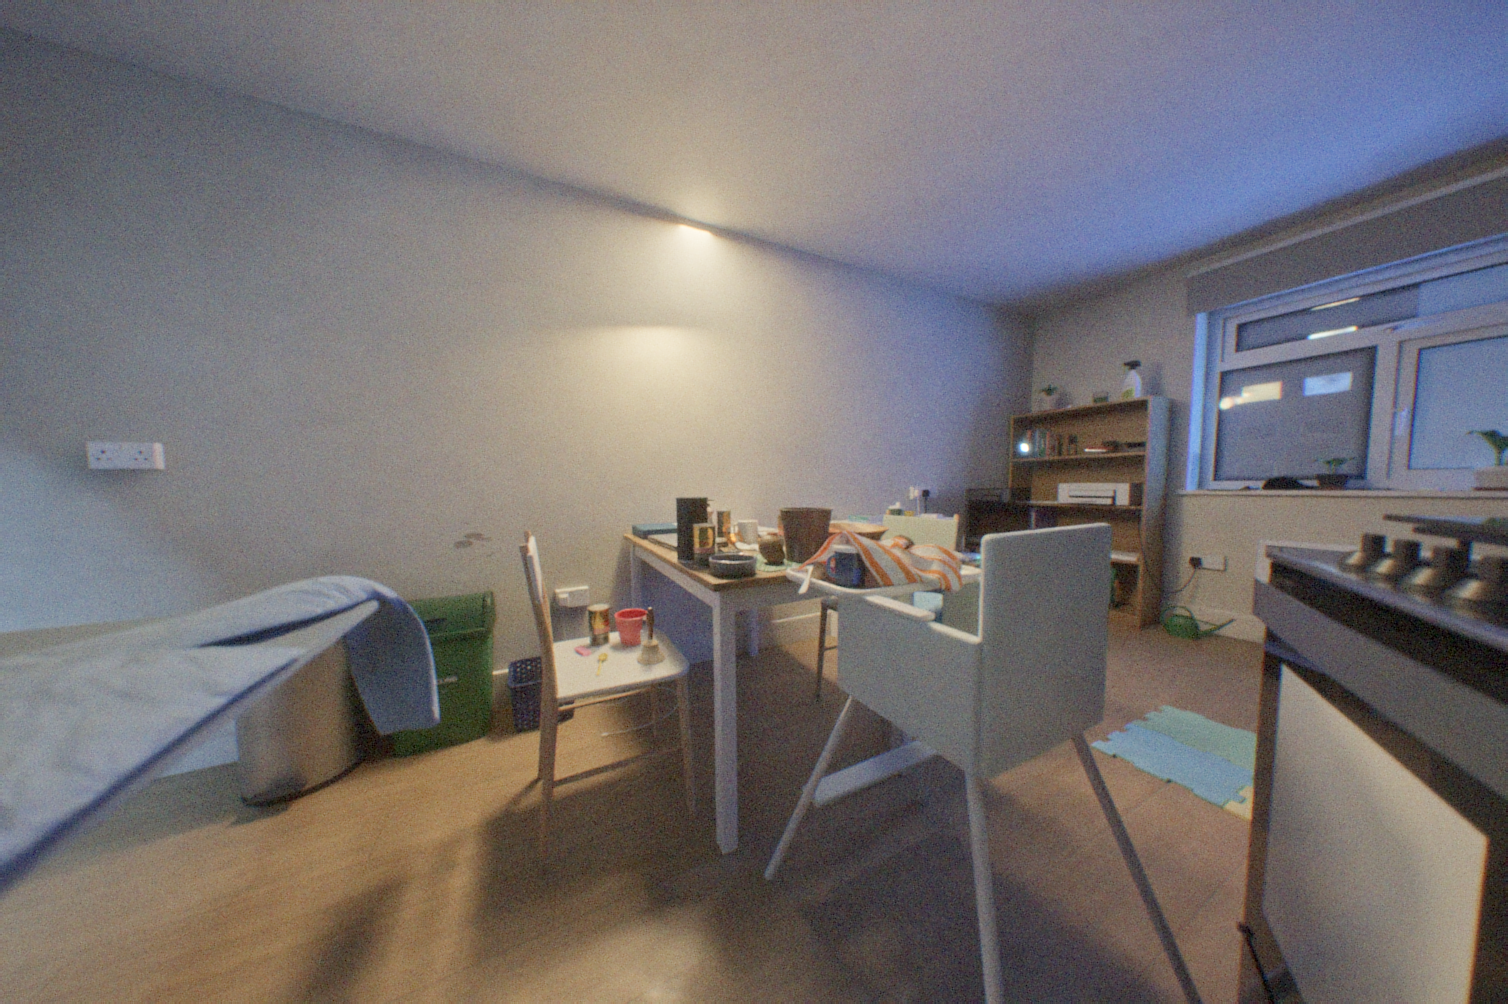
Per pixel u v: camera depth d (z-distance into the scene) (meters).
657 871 0.986
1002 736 0.584
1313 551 0.526
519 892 0.940
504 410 1.714
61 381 1.217
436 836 1.094
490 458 1.702
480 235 1.645
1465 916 0.267
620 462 1.931
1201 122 1.502
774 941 0.832
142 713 0.196
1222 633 2.411
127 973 0.792
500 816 1.158
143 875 0.995
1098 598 0.680
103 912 0.908
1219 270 2.358
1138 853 1.015
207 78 1.291
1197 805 1.161
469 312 1.643
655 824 1.123
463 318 1.636
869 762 1.012
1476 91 1.396
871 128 1.507
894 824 1.112
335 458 1.492
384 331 1.532
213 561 1.373
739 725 1.578
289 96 1.353
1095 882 0.944
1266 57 1.272
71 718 0.180
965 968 0.781
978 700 0.577
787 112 1.438
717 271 2.088
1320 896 0.411
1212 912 0.875
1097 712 0.700
